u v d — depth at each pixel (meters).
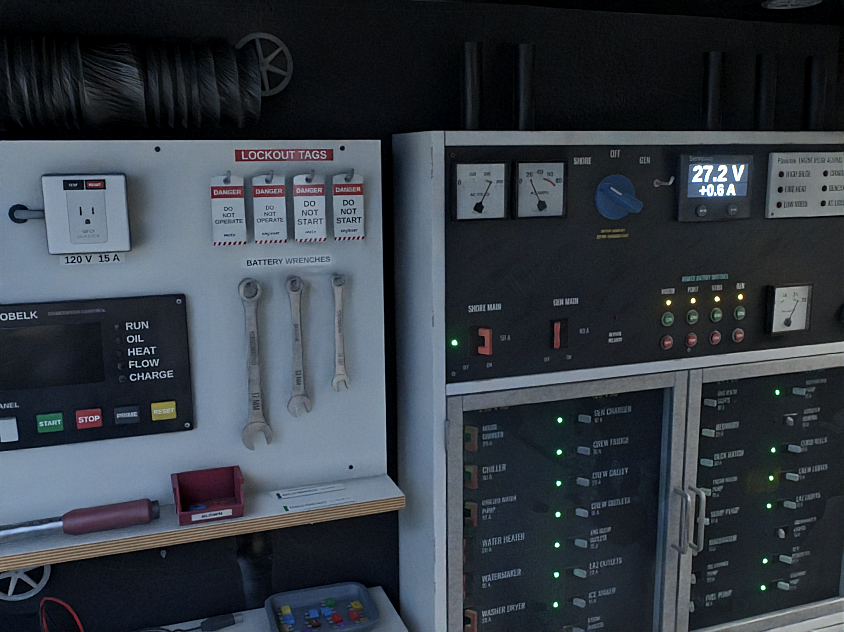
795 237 1.244
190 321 1.010
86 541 0.941
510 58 1.207
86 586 1.137
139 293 0.985
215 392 1.036
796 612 1.378
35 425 0.960
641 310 1.174
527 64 1.147
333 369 1.083
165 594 1.174
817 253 1.263
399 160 1.143
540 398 1.138
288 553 1.228
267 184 0.997
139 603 1.164
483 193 1.056
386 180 1.176
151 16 1.036
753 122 1.315
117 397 0.985
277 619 1.179
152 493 1.032
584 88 1.254
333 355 1.080
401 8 1.142
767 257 1.232
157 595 1.171
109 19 1.021
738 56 1.335
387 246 1.194
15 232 0.928
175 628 1.169
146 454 1.021
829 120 1.423
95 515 0.953
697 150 1.158
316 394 1.081
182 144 0.971
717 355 1.230
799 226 1.242
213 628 1.159
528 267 1.101
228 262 1.013
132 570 1.156
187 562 1.181
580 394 1.159
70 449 0.989
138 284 0.982
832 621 1.411
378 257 1.077
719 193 1.168
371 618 1.165
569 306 1.133
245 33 1.081
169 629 1.166
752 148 1.189
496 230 1.076
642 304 1.172
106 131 1.042
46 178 0.890
